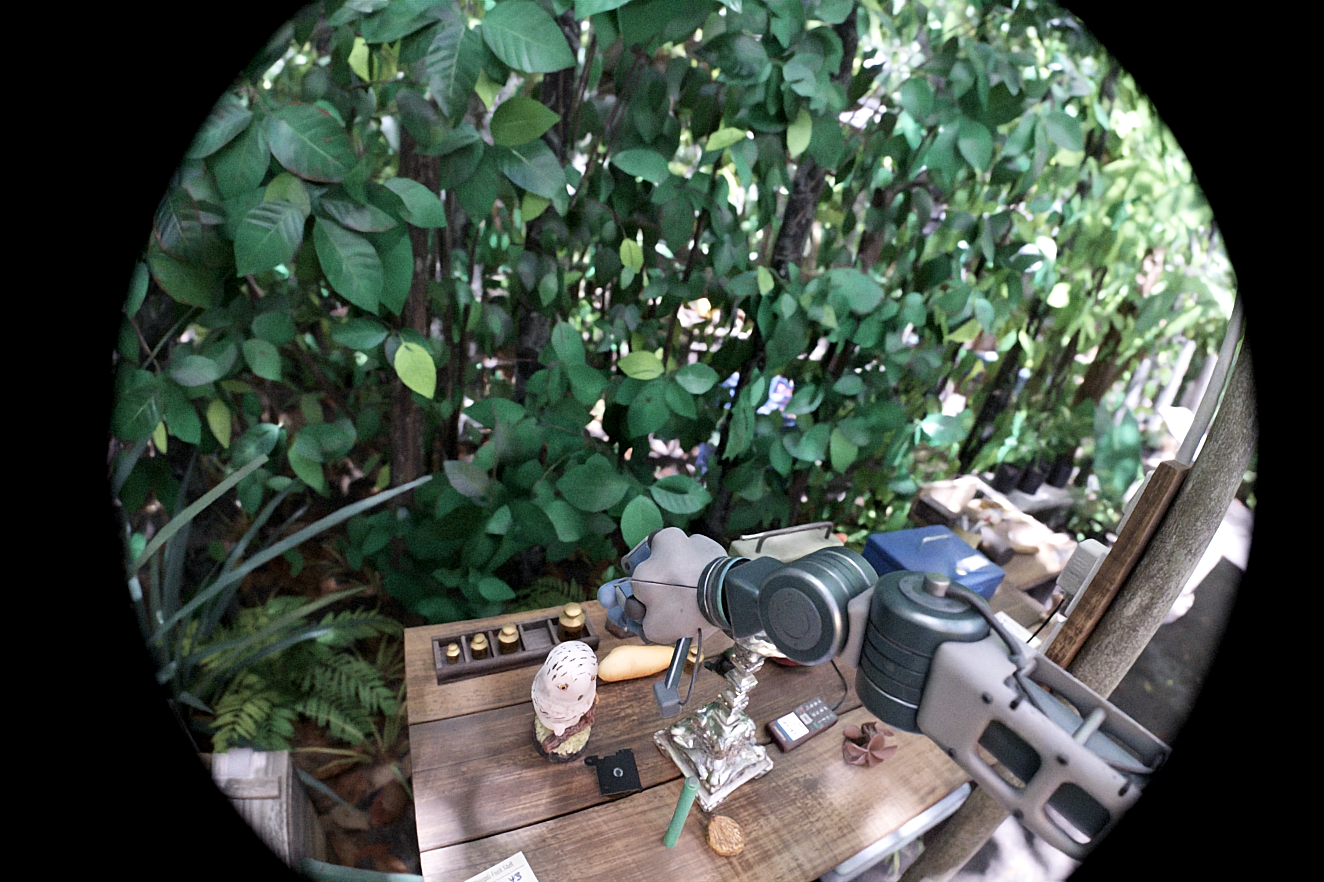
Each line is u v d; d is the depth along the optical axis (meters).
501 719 0.618
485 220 1.818
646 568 0.437
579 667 0.519
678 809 0.486
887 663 0.290
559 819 0.521
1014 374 2.641
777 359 1.669
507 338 1.380
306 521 1.845
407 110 0.904
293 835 0.580
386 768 1.189
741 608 0.377
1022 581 1.494
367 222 0.825
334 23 0.728
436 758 0.550
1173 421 3.330
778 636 0.347
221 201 0.735
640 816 0.543
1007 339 1.917
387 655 1.465
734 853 0.513
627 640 0.787
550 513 1.330
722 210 1.287
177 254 0.668
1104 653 0.468
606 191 1.271
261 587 1.602
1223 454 0.375
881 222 1.682
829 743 0.681
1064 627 0.484
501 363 3.366
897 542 1.069
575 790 0.555
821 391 1.709
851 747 0.639
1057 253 2.407
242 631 1.266
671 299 1.552
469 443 2.490
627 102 1.163
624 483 1.308
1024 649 0.268
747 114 1.062
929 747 0.698
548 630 0.753
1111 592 0.453
